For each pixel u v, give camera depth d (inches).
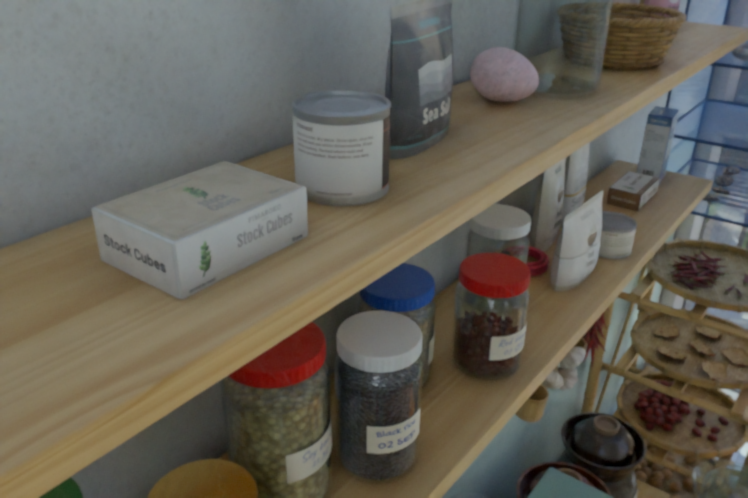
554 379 51.99
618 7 41.35
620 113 31.46
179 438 25.98
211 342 14.45
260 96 24.30
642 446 62.92
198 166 22.95
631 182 51.64
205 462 20.56
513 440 59.87
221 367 14.57
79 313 15.36
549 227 43.59
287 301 15.94
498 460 58.08
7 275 16.82
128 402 12.79
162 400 13.46
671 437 73.47
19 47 17.24
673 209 50.57
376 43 28.71
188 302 15.84
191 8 20.97
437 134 25.81
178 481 19.89
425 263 37.68
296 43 24.97
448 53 25.43
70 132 18.98
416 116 24.11
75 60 18.50
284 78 24.99
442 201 21.24
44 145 18.49
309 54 25.68
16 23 17.02
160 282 16.14
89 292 16.17
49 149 18.63
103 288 16.34
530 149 25.71
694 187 54.47
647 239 46.07
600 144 55.86
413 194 21.71
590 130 28.86
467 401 31.10
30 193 18.56
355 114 20.14
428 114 24.67
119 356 13.97
